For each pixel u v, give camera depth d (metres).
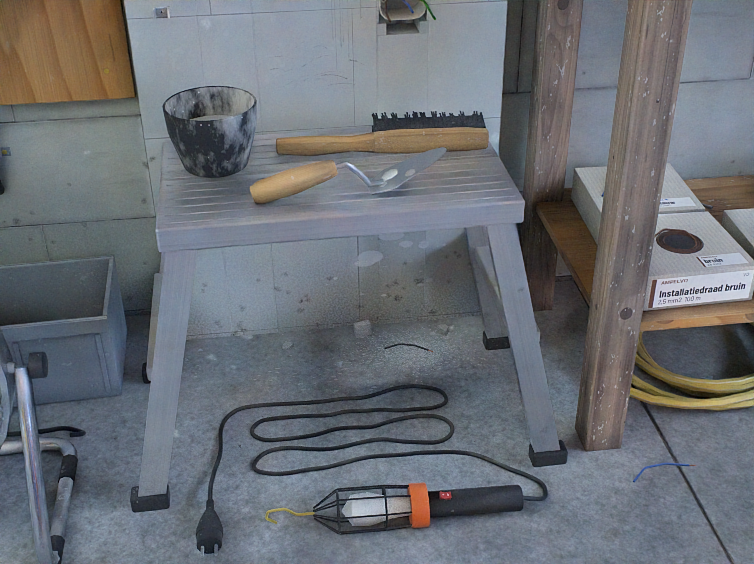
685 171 1.915
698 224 1.590
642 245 1.383
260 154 1.460
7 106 1.675
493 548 1.415
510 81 1.769
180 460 1.576
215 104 1.443
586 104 1.811
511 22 1.711
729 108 1.855
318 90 1.625
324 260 1.799
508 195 1.339
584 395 1.561
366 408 1.679
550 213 1.756
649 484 1.520
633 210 1.351
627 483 1.523
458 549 1.414
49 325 1.603
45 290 1.789
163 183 1.382
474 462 1.565
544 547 1.416
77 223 1.807
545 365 1.776
